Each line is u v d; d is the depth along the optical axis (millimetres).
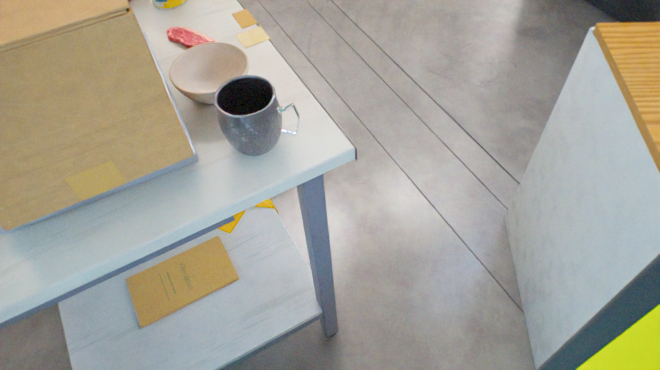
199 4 980
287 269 1326
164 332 1234
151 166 655
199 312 1263
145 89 565
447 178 1762
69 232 659
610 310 157
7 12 489
